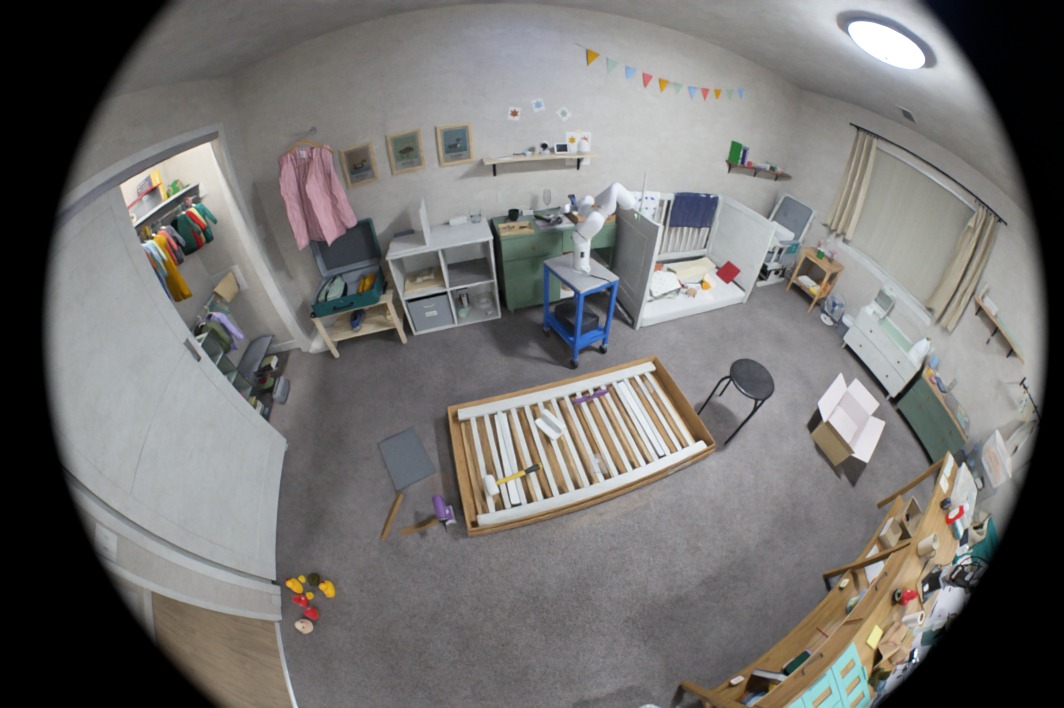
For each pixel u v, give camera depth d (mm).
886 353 1641
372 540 1212
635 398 1839
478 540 1286
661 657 775
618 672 744
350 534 1212
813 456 1465
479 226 2179
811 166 2329
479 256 2528
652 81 1845
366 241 2087
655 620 937
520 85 1697
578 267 1815
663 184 2555
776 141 2435
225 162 1033
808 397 1833
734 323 2496
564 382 1917
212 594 378
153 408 509
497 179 2151
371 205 1954
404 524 1311
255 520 965
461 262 2496
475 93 1657
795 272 2695
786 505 1266
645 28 1502
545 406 1887
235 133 1056
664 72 1797
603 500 1434
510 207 2341
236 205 1255
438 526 1326
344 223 1678
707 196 2573
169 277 881
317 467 1482
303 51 982
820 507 1188
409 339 2361
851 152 1698
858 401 1534
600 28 1476
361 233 2037
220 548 604
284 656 506
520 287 2371
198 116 639
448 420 1825
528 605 1039
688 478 1507
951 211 801
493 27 1343
